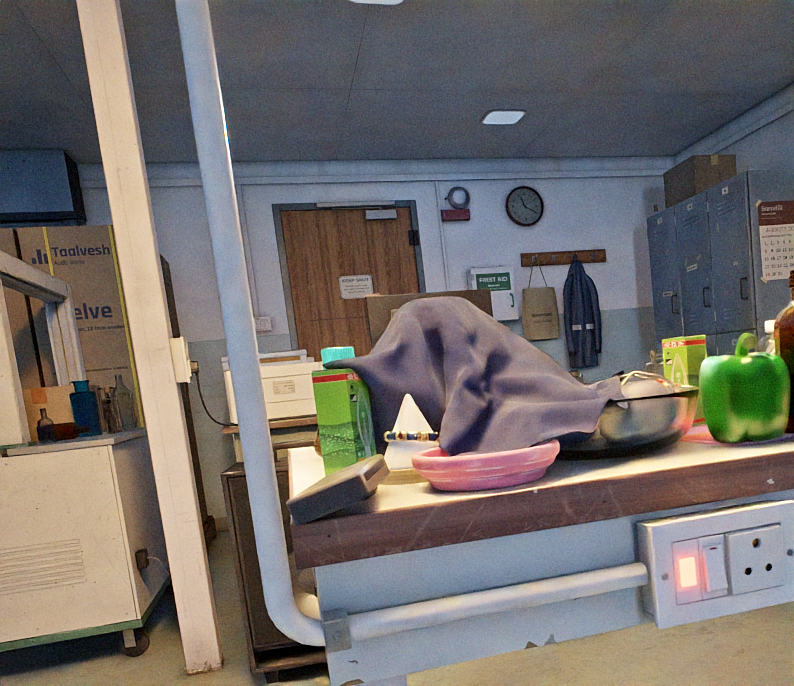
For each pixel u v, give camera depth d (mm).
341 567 563
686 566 611
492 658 2309
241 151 4612
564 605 621
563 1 3110
